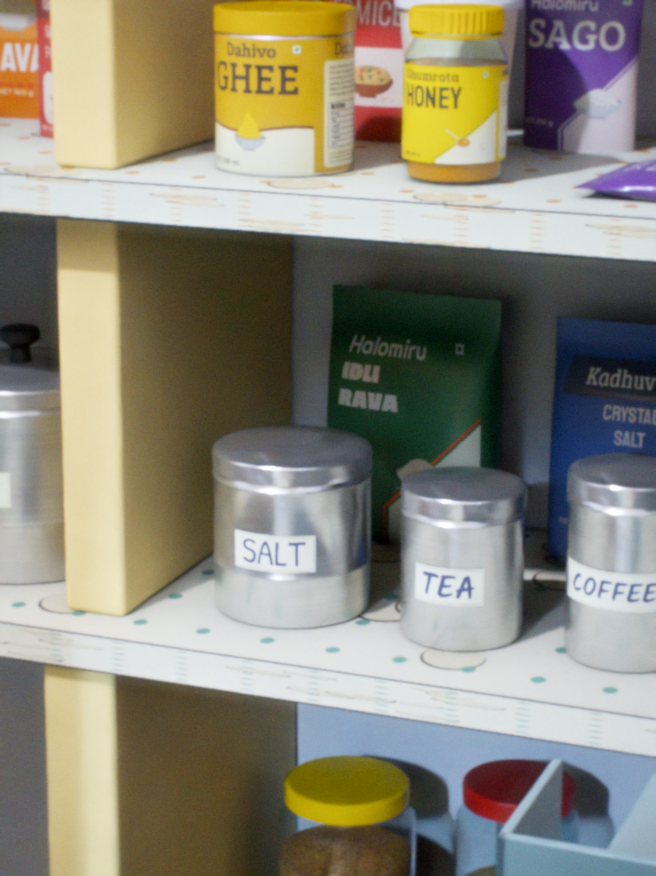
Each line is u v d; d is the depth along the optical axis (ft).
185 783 5.992
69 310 5.401
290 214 4.984
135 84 5.320
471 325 5.987
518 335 6.187
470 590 5.303
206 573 5.899
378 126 5.751
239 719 6.305
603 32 5.538
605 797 6.440
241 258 6.023
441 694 5.145
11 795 7.202
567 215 4.753
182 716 5.927
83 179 5.159
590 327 5.878
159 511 5.696
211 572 5.907
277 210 4.993
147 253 5.475
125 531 5.520
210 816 6.179
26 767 7.153
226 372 6.007
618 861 1.218
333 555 5.469
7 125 6.021
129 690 5.599
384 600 5.704
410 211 4.879
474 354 5.959
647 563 5.147
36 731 7.105
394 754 6.656
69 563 5.580
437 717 5.163
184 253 5.677
